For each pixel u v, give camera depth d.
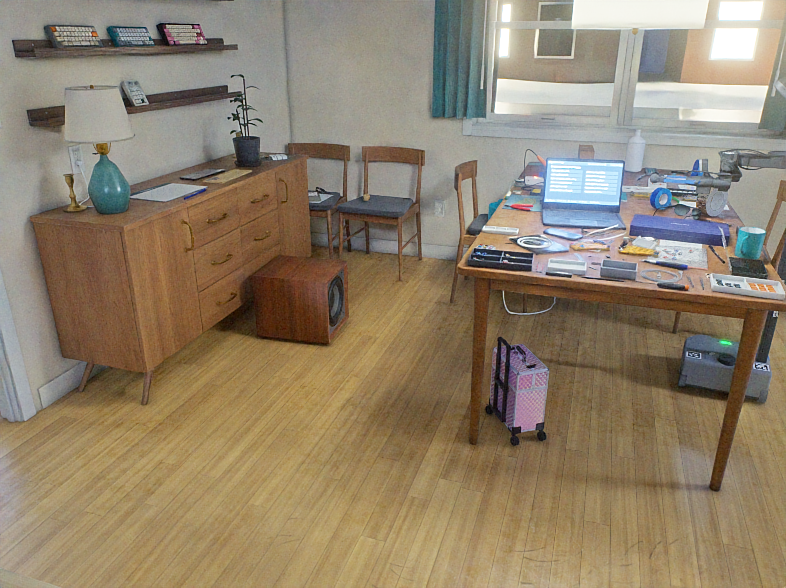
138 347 2.550
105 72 2.765
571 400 2.717
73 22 2.571
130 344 2.558
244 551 1.920
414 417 2.595
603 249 2.240
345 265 3.314
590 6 1.923
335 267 3.242
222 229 2.985
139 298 2.485
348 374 2.923
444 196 4.275
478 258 2.138
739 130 3.734
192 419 2.579
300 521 2.039
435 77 3.882
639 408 2.660
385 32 4.009
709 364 2.707
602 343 3.221
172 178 3.121
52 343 2.665
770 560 1.890
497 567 1.864
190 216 2.736
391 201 4.106
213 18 3.456
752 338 1.944
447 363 3.022
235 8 3.642
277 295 3.136
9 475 2.249
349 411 2.635
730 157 2.480
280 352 3.124
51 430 2.505
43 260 2.543
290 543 1.950
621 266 2.051
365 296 3.796
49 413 2.618
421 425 2.541
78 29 2.559
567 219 2.572
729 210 2.760
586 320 3.481
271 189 3.388
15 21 2.324
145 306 2.525
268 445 2.416
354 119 4.280
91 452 2.374
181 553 1.912
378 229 4.517
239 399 2.721
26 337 2.536
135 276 2.448
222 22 3.539
